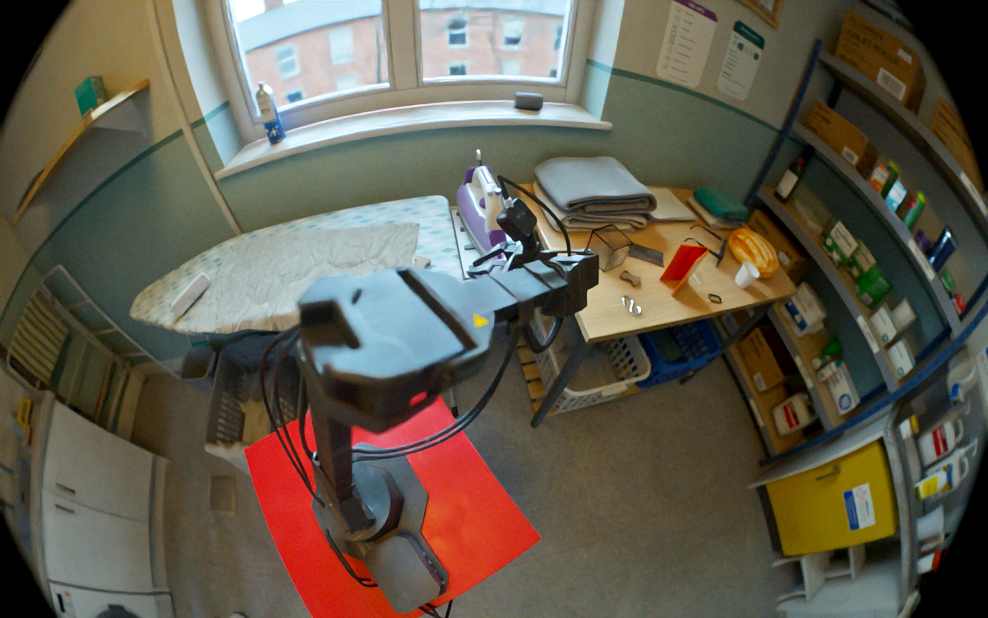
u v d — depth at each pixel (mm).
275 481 438
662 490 1124
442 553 399
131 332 977
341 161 762
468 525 428
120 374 1023
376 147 758
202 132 522
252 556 854
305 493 434
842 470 540
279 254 658
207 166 602
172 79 349
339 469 231
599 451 1250
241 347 1229
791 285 749
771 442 1067
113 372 979
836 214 791
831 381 792
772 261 706
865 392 678
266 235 708
